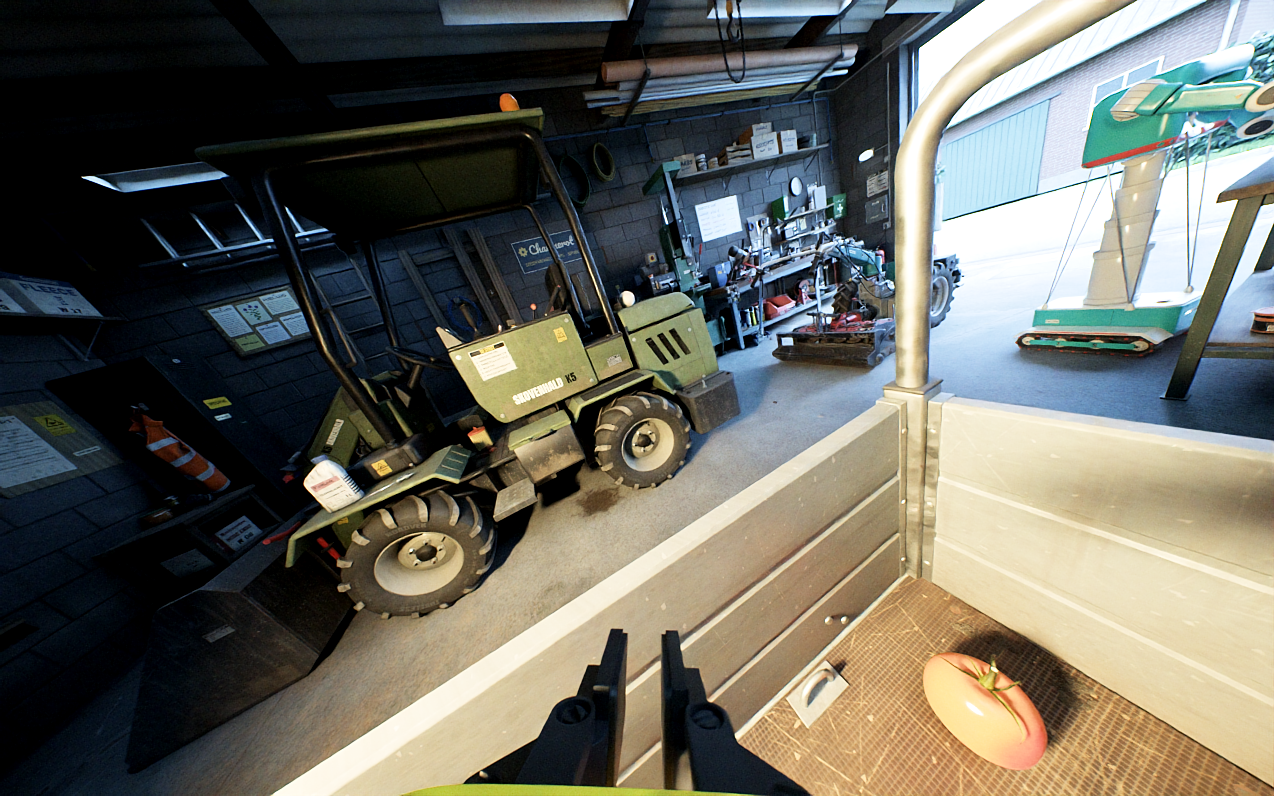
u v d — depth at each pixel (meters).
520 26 2.319
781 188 4.417
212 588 1.099
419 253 2.897
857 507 0.359
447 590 1.356
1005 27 0.198
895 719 0.329
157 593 1.973
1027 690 0.319
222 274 2.420
